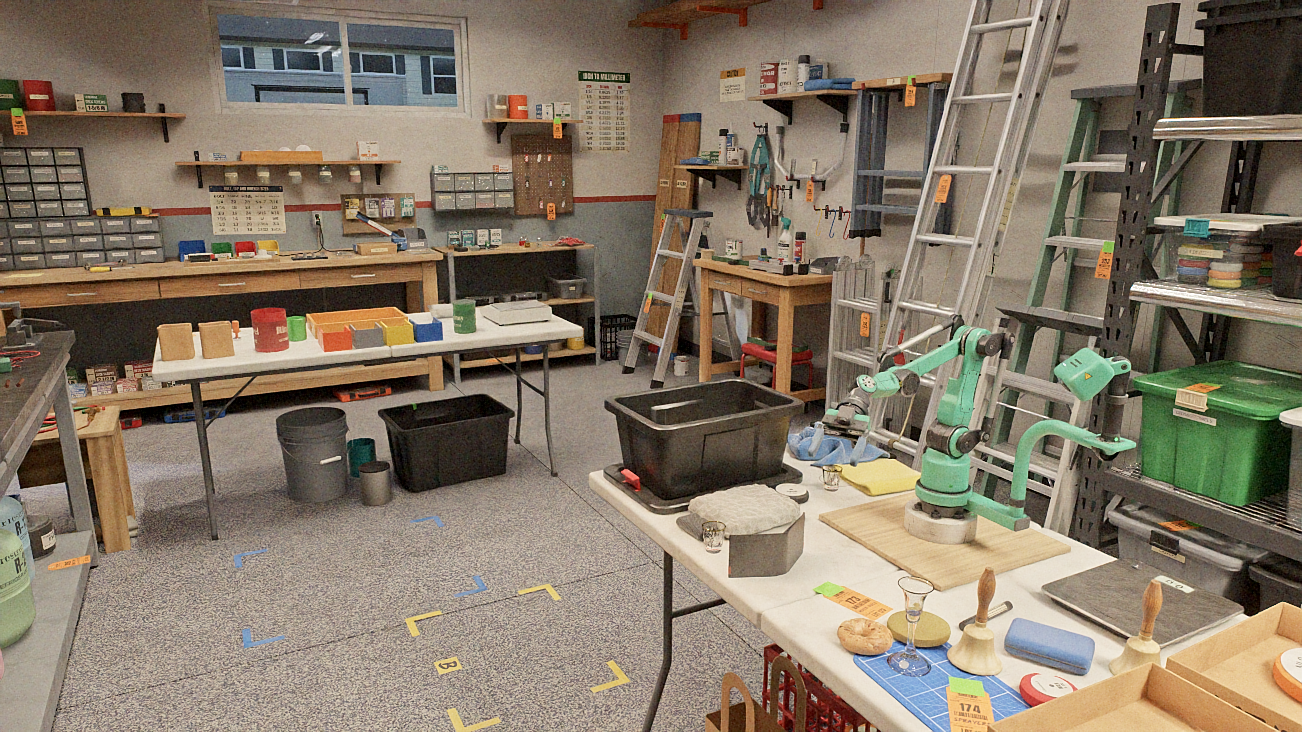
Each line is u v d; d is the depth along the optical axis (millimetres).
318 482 3763
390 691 2460
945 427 1700
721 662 2598
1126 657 1294
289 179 5261
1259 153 2876
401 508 3722
